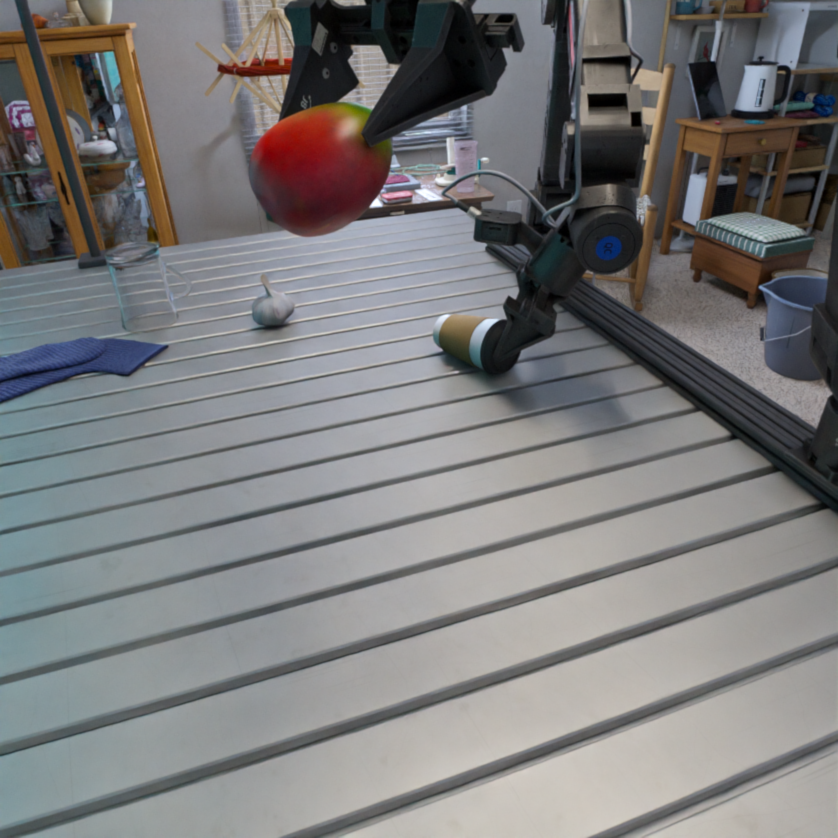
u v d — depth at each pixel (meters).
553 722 0.407
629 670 0.436
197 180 2.557
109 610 0.495
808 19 2.971
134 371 0.820
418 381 0.781
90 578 0.524
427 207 2.214
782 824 0.350
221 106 2.451
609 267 0.614
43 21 1.960
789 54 2.834
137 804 0.372
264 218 2.711
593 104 0.622
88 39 1.963
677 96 3.029
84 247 2.268
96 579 0.523
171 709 0.423
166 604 0.499
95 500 0.608
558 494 0.593
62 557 0.548
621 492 0.592
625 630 0.465
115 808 0.371
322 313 0.954
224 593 0.506
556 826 0.355
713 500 0.578
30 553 0.550
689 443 0.652
